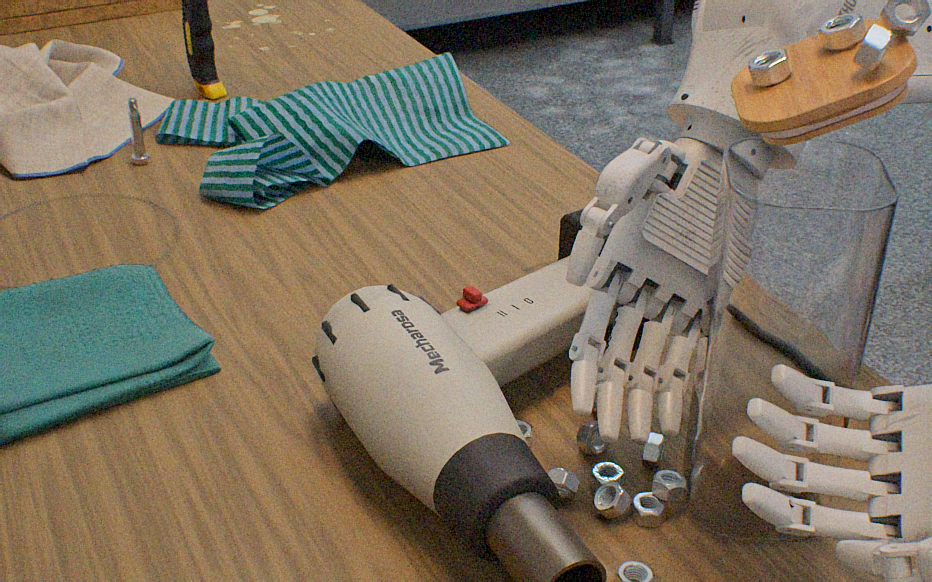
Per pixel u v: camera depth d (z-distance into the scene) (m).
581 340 0.644
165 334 0.796
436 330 0.678
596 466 0.685
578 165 1.052
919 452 0.540
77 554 0.638
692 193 0.653
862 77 0.515
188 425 0.733
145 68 1.251
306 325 0.830
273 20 1.382
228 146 1.085
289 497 0.677
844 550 0.524
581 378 0.631
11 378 0.750
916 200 2.926
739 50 0.645
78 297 0.826
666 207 0.649
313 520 0.661
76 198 0.995
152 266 0.899
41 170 1.029
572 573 0.584
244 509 0.668
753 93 0.550
